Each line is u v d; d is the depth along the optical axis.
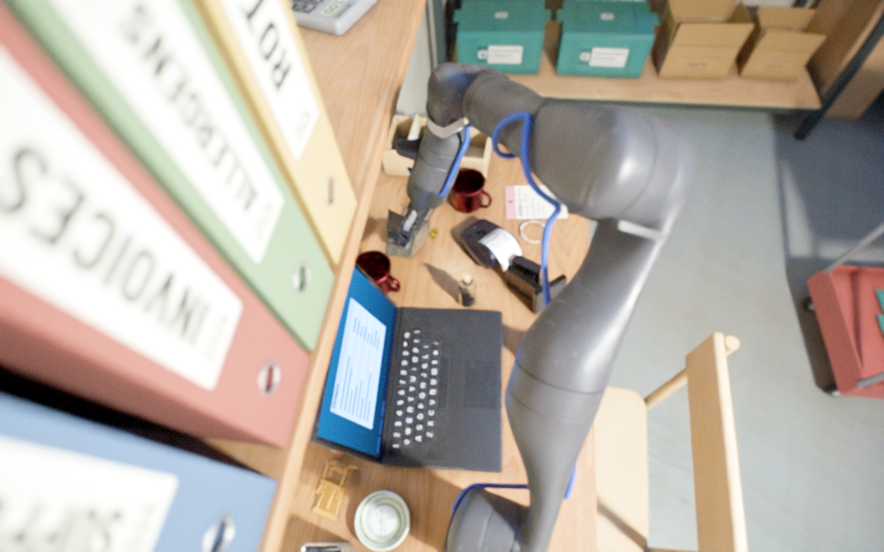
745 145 2.130
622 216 0.366
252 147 0.253
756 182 2.015
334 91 0.536
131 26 0.164
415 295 1.010
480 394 0.871
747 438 1.483
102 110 0.160
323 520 0.795
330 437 0.687
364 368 0.806
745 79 2.073
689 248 1.868
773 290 1.743
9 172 0.127
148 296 0.185
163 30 0.180
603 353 0.390
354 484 0.821
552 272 1.013
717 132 2.186
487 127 0.506
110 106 0.159
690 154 0.355
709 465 0.743
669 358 1.642
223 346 0.241
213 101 0.215
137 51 0.168
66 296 0.148
